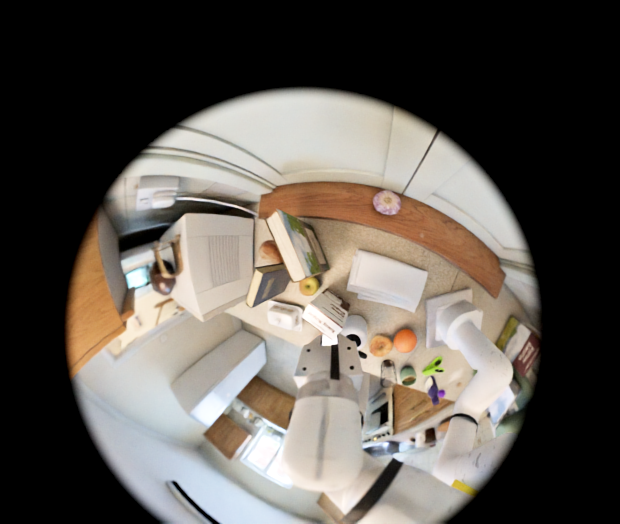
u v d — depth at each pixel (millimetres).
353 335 342
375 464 87
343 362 163
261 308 599
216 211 360
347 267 354
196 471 826
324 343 510
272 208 273
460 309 188
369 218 206
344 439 73
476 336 124
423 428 542
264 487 1358
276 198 251
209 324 1645
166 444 801
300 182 206
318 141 64
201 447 1673
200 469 957
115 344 853
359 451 67
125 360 498
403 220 172
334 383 121
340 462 59
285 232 199
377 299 335
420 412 668
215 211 356
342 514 546
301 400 117
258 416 2450
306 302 480
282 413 2509
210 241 267
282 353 2223
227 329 2046
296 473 57
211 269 319
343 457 61
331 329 300
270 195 252
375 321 398
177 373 1233
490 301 133
